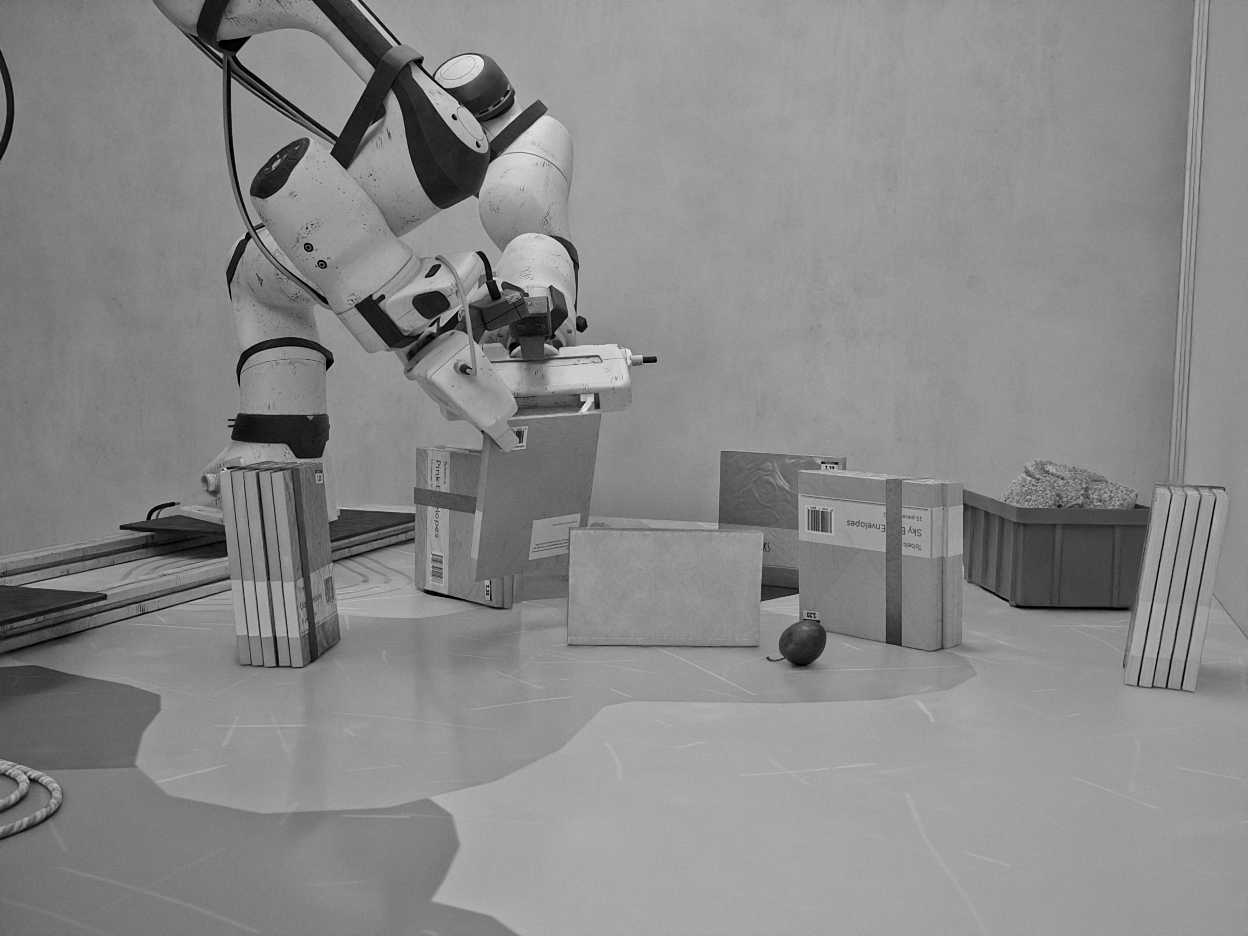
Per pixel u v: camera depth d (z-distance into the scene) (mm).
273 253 1757
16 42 2689
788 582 1652
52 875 709
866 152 2268
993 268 2227
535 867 735
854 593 1363
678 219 2361
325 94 2521
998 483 2248
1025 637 1386
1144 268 2166
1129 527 1538
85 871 715
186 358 2636
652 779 893
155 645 1255
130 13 2618
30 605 1234
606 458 2425
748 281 2336
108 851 744
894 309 2274
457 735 985
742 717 1052
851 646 1323
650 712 1061
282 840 767
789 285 2317
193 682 1121
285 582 1174
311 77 2526
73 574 1629
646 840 780
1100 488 1605
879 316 2281
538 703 1080
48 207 2695
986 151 2218
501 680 1153
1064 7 2171
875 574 1343
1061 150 2187
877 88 2257
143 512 2685
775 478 1653
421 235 2489
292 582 1174
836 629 1383
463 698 1090
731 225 2337
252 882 706
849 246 2286
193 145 2601
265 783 866
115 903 675
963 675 1211
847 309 2294
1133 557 1541
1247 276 1519
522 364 1509
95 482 2710
